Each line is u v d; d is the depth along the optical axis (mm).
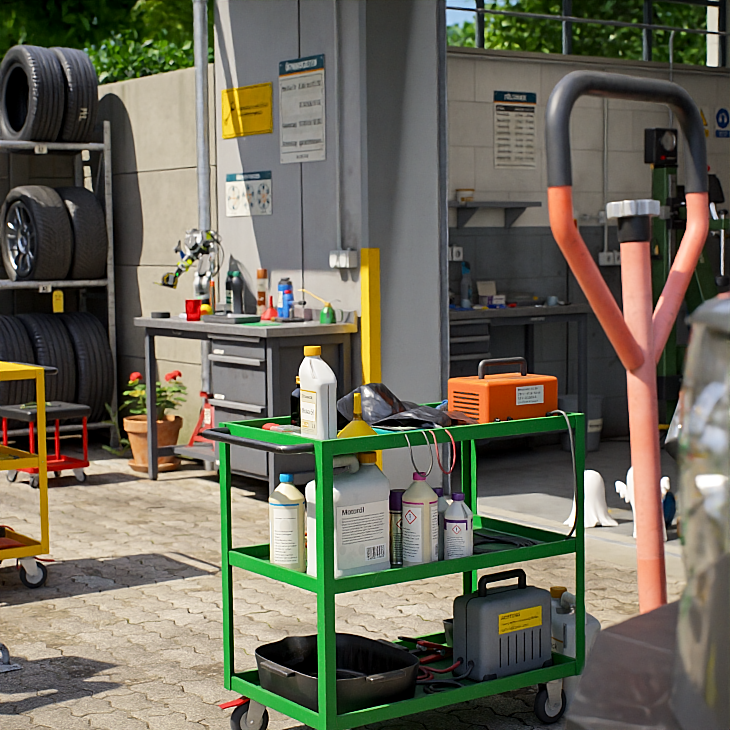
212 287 7666
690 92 9614
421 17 7125
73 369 8869
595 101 9152
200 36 8068
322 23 7254
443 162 7291
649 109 9416
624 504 7088
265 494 7498
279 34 7568
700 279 8967
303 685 3593
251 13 7768
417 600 5276
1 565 5935
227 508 3809
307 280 7489
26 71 8739
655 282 8722
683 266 1923
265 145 7733
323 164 7314
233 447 7227
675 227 8606
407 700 3603
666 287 1916
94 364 8933
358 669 3922
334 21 7116
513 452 8823
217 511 7055
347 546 3523
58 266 8858
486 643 3806
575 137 9077
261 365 6975
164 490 7654
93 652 4664
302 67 7402
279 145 7627
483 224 8712
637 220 1846
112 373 9001
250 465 7108
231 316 7451
